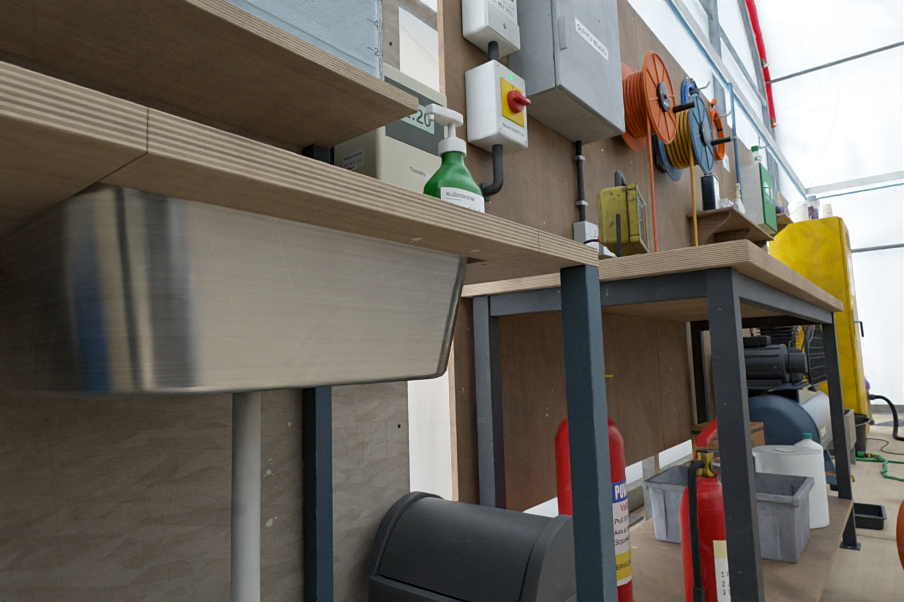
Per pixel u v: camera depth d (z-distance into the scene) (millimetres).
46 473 577
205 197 297
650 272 945
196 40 569
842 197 6344
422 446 1597
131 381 298
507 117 1257
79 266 293
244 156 269
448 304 476
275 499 778
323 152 854
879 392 6031
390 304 422
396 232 392
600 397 551
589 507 535
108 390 299
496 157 1288
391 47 1048
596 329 557
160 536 658
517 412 1343
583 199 1684
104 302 293
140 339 296
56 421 588
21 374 366
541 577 684
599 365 555
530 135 1512
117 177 262
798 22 6361
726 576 989
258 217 333
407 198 357
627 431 1841
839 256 3993
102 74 628
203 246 308
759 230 2903
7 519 550
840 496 2034
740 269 927
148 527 648
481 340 1181
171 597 661
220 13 533
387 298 419
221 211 315
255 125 773
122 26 542
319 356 374
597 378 549
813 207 4203
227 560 718
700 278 918
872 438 4351
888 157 6102
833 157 6419
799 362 2426
